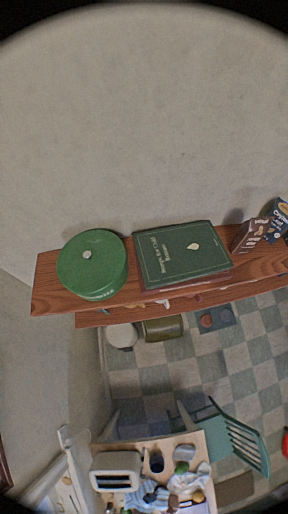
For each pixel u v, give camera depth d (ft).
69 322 3.217
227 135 0.772
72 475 1.251
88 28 0.233
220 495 2.320
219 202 1.317
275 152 0.862
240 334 5.186
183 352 5.014
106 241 1.236
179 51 0.363
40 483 0.741
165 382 4.581
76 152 0.758
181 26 0.257
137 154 0.850
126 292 1.302
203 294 2.291
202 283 1.286
